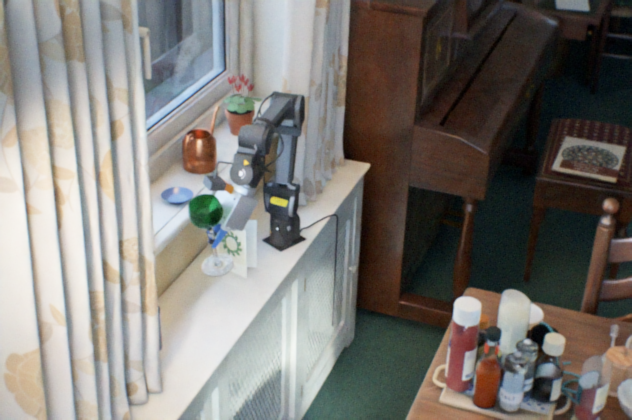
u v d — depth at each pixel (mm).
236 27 3069
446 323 3581
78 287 1838
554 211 4463
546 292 3897
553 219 4400
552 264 4076
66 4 1636
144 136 1883
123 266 2024
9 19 1546
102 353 1992
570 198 3726
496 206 4488
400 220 3454
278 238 2783
